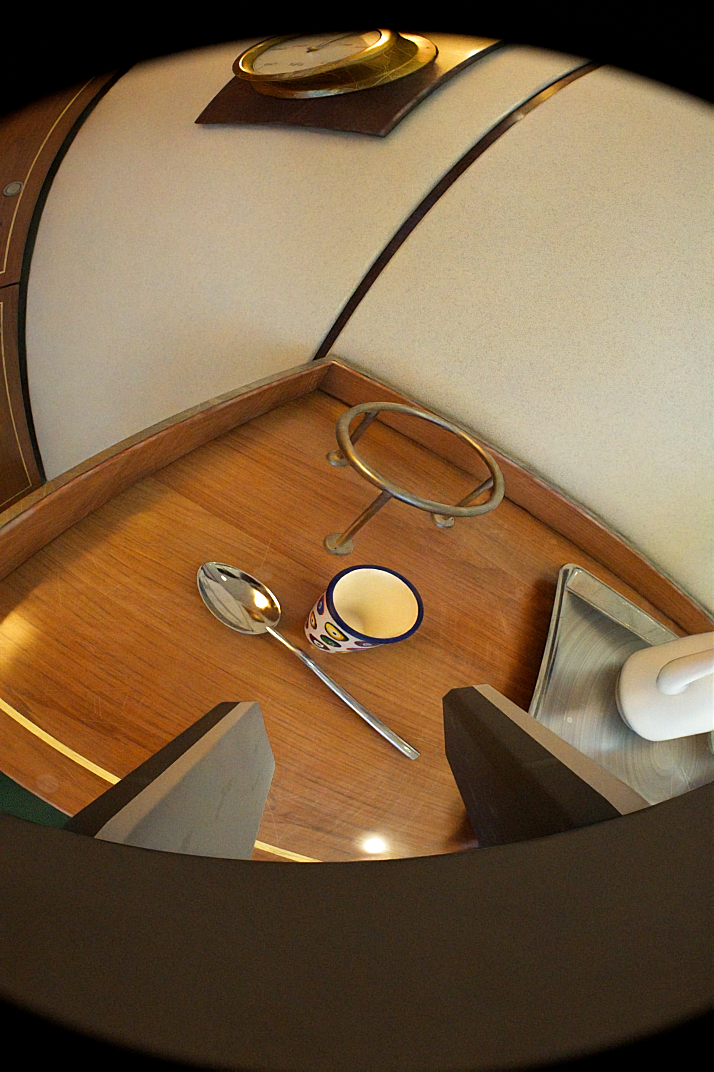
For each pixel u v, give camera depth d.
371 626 0.241
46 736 0.142
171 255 0.304
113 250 0.304
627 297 0.214
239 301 0.344
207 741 0.050
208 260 0.304
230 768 0.052
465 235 0.220
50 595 0.183
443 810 0.202
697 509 0.336
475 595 0.313
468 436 0.299
